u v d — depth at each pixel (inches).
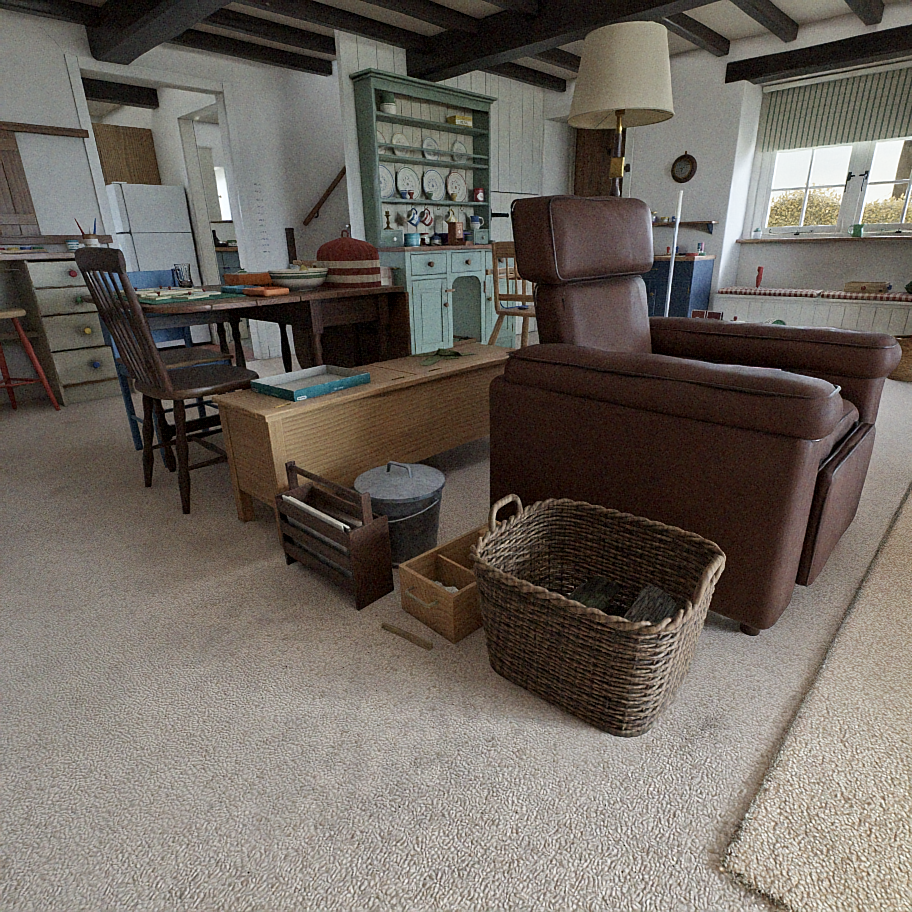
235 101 167.13
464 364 89.34
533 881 34.11
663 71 82.74
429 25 147.68
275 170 180.41
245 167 173.54
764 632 54.96
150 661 53.00
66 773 41.86
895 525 73.78
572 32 130.20
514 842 36.34
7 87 131.04
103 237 149.64
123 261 68.05
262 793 39.98
